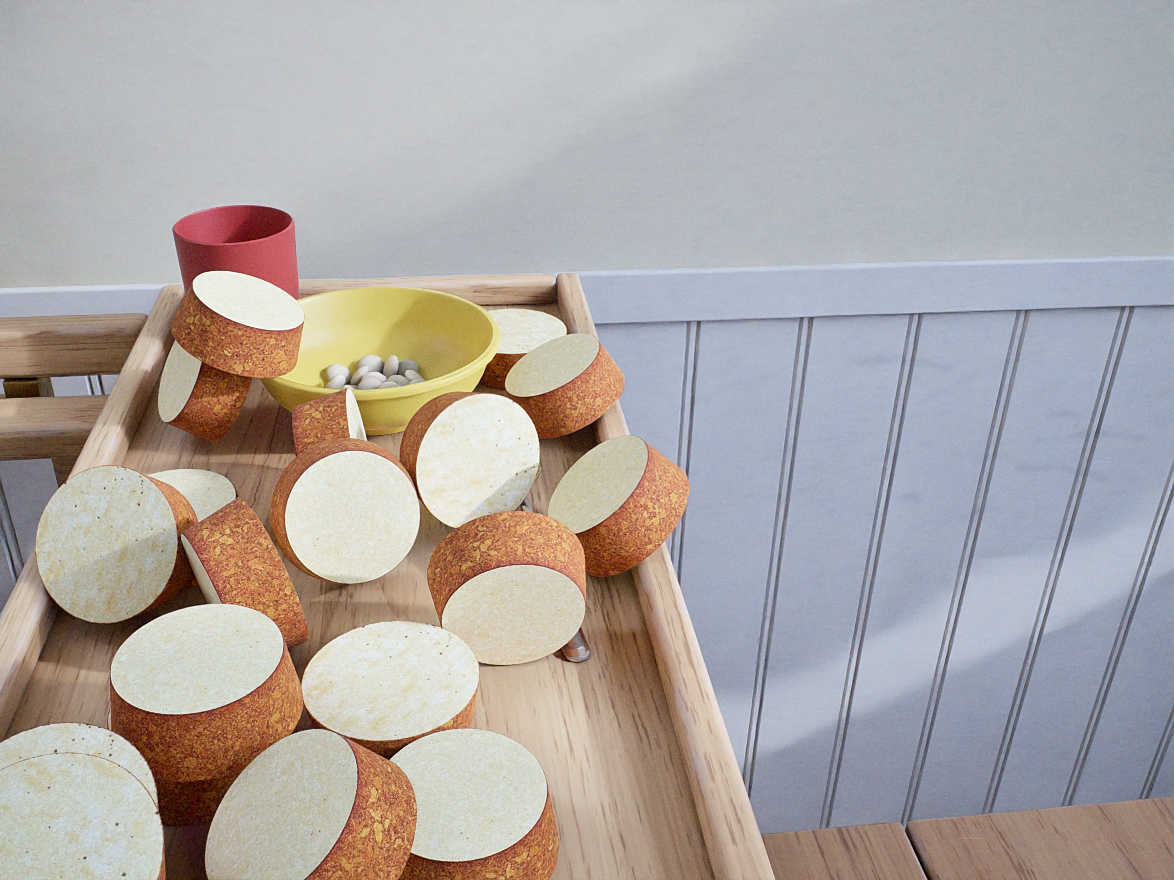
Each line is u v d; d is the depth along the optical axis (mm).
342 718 343
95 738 313
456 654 369
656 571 422
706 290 784
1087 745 1081
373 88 697
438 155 722
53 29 657
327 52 683
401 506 421
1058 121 763
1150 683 1045
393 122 708
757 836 317
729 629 949
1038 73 745
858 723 1023
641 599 421
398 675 360
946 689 1016
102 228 717
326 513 412
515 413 456
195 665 330
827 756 1039
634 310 784
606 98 718
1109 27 735
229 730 319
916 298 807
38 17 653
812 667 982
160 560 397
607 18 693
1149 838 381
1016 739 1060
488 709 380
